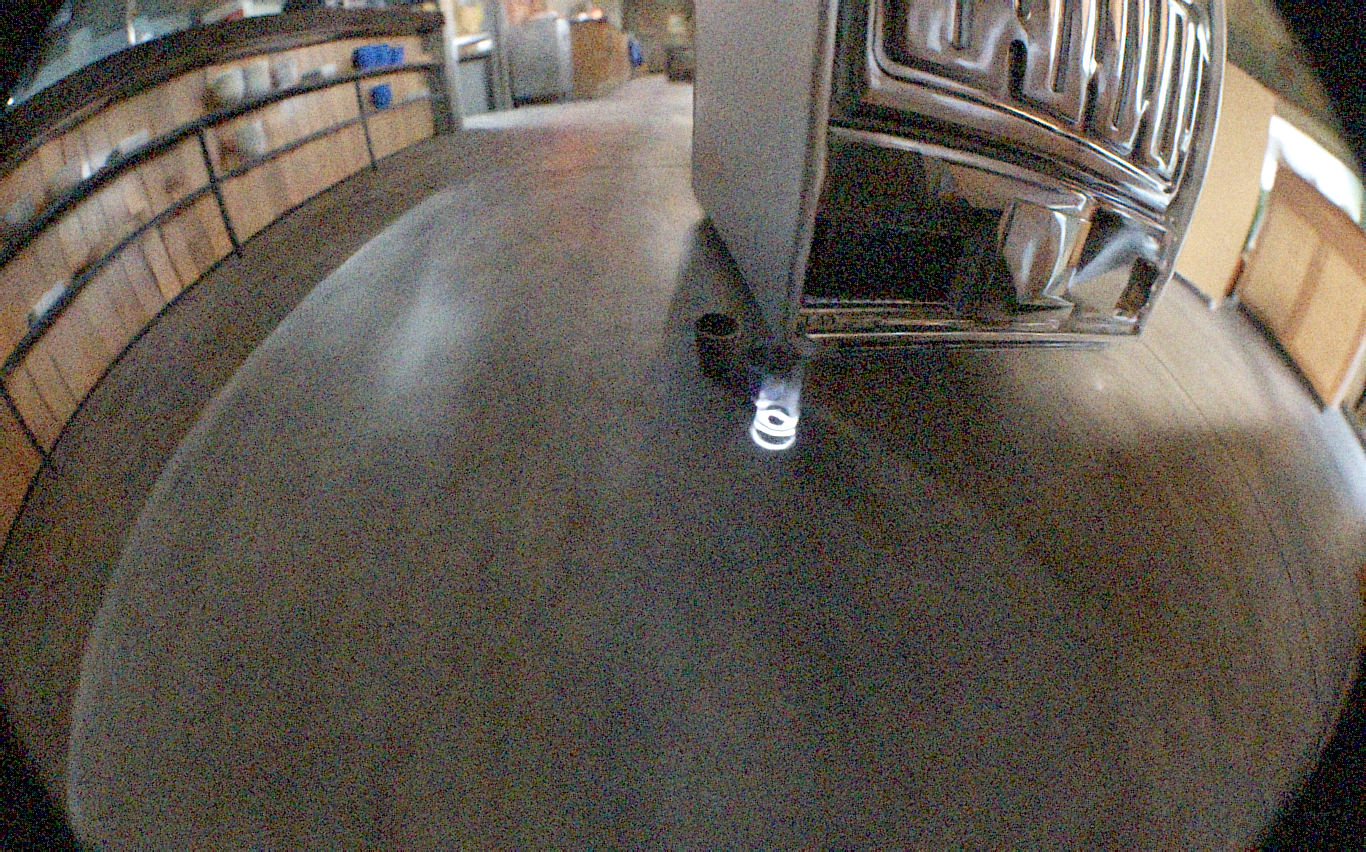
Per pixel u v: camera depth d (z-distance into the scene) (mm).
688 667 267
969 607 280
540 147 1548
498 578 312
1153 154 275
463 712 236
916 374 484
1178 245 372
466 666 260
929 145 318
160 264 734
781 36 299
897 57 260
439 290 648
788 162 353
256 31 663
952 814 170
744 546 334
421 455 399
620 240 756
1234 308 1027
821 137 304
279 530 324
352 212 1131
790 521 349
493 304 604
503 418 436
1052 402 450
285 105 1106
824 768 211
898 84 274
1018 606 274
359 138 1681
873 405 446
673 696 252
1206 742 109
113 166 366
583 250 728
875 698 241
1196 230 813
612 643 279
